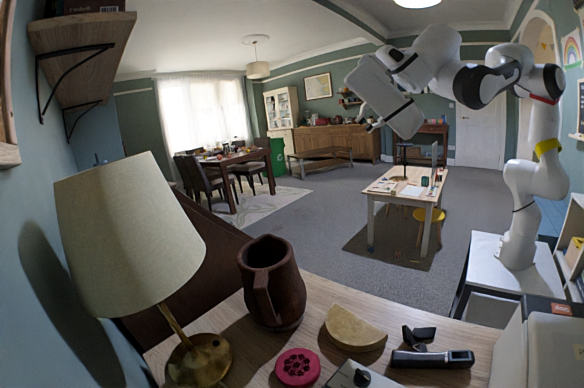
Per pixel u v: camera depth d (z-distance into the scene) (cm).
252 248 43.7
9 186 11.0
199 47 346.4
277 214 285.2
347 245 200.4
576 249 62.0
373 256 179.2
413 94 412.2
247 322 44.5
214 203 354.4
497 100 312.0
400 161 481.9
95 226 16.0
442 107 385.6
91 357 15.1
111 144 96.7
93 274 15.8
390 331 38.1
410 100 42.6
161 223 21.8
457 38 35.0
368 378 24.5
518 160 57.4
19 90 14.4
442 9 250.6
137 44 246.1
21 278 9.0
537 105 46.4
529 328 16.8
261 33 347.3
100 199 16.4
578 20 56.0
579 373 7.9
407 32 362.2
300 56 531.3
